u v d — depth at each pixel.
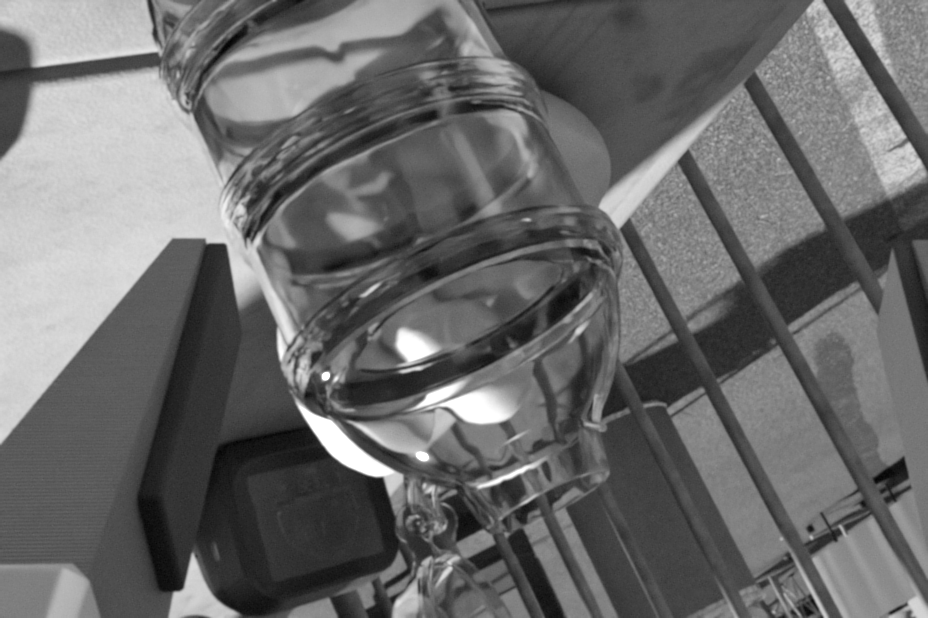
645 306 3.662
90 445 0.122
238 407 0.670
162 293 0.139
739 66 0.602
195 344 0.137
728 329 4.271
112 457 0.121
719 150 2.949
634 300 3.572
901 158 3.599
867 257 4.311
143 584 0.125
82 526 0.114
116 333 0.134
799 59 2.731
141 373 0.130
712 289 3.818
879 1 2.671
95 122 0.418
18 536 0.113
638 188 0.669
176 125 0.439
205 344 0.138
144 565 0.125
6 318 0.493
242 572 0.684
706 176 3.046
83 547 0.112
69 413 0.125
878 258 4.387
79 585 0.106
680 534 4.379
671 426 4.603
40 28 0.370
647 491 4.416
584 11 0.498
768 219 3.515
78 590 0.106
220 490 0.693
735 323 4.248
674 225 3.223
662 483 4.437
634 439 4.477
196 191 0.479
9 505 0.116
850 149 3.346
